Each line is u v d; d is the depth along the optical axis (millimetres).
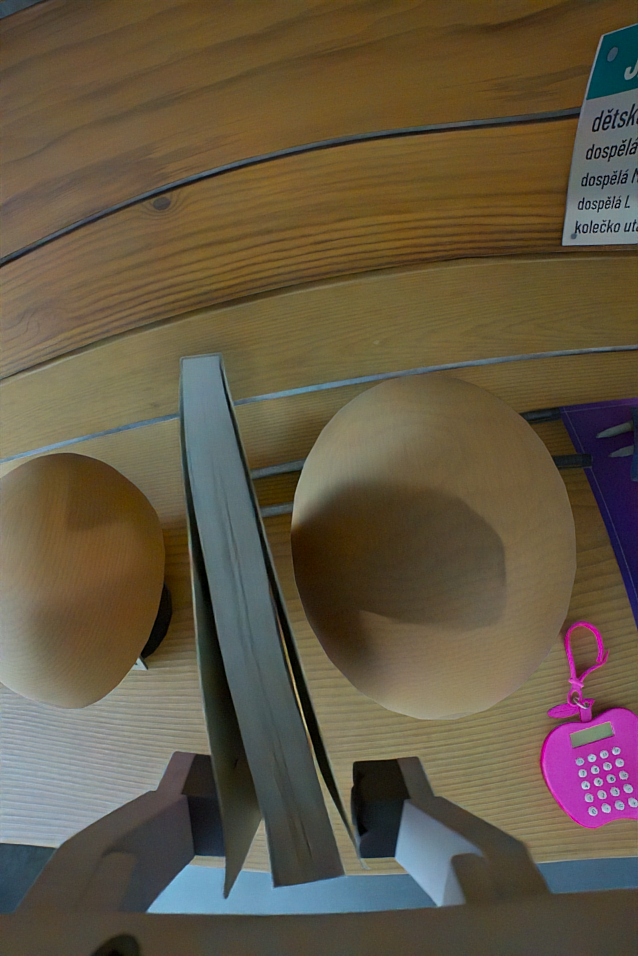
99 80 219
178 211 307
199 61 216
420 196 307
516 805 229
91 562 246
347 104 244
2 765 301
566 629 289
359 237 339
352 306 396
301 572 222
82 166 261
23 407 468
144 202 296
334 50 216
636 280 353
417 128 271
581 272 354
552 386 418
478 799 237
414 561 175
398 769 82
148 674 335
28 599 216
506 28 208
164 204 300
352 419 225
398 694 191
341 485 203
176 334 409
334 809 252
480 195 302
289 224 327
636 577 294
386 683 189
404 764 83
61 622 224
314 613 214
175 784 71
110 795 277
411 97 239
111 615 251
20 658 213
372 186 300
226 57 216
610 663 265
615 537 317
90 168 263
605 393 400
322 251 349
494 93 235
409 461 191
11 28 200
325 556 199
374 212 320
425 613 171
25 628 213
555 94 233
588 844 205
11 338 386
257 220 322
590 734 237
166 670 334
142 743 300
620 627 278
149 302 378
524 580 171
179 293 374
